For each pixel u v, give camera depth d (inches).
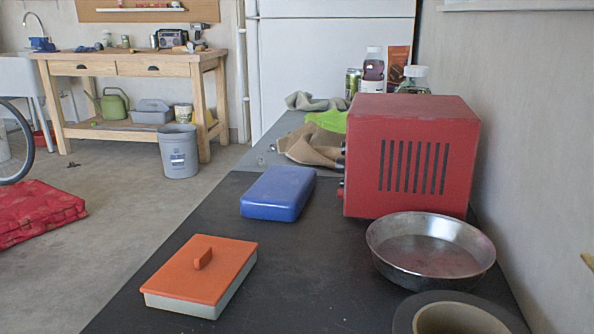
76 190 115.30
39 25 153.44
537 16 17.63
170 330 16.05
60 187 117.35
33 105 160.12
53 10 150.31
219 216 25.02
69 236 91.50
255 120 73.27
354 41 65.39
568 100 14.39
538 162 16.62
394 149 21.87
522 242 17.79
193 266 18.35
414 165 21.98
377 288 18.42
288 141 38.04
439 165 21.71
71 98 155.25
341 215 25.06
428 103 24.07
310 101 52.86
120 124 146.01
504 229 20.19
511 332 13.32
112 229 94.37
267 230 23.38
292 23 66.07
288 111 51.52
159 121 144.95
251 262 19.73
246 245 19.99
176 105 149.57
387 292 18.16
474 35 28.77
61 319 66.66
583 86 13.42
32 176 125.40
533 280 16.42
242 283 18.81
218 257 19.02
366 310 17.07
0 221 87.82
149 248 86.66
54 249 86.48
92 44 152.45
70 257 83.61
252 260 19.84
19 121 112.57
